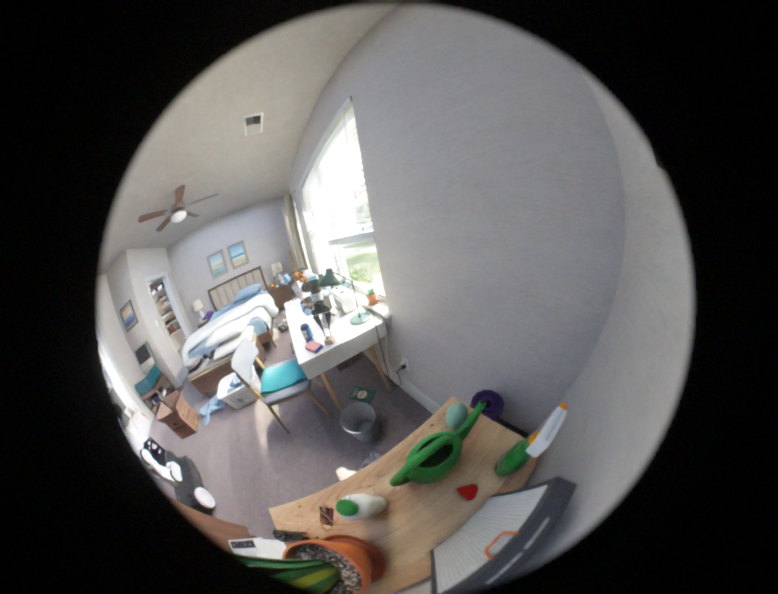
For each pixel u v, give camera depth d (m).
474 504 0.162
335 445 0.932
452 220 0.488
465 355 0.668
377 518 0.163
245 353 0.905
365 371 1.645
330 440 0.969
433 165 0.438
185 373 1.391
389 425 1.079
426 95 0.283
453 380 0.794
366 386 1.464
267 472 0.606
